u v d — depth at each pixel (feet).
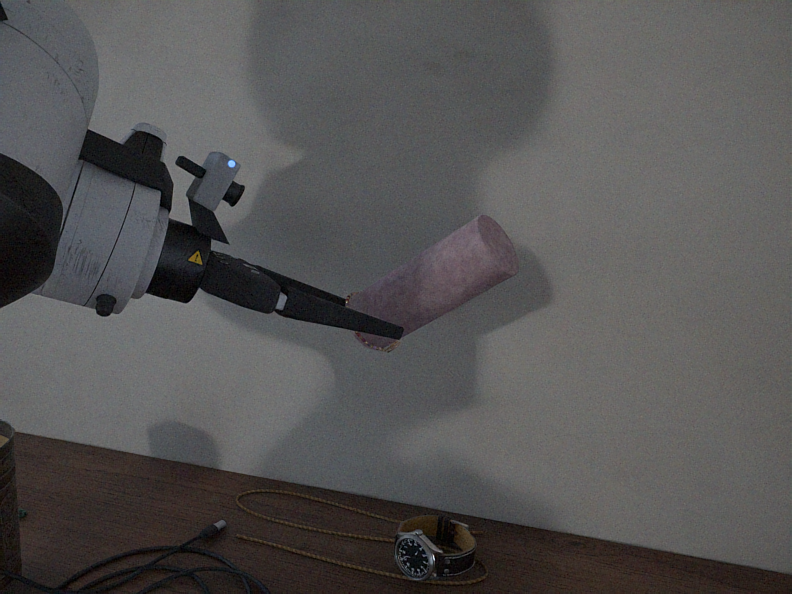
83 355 2.350
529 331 1.834
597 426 1.849
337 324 1.416
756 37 1.488
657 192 1.638
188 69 1.928
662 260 1.678
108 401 2.374
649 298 1.713
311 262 1.978
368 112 1.802
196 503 2.085
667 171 1.618
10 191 0.764
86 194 1.167
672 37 1.538
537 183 1.719
